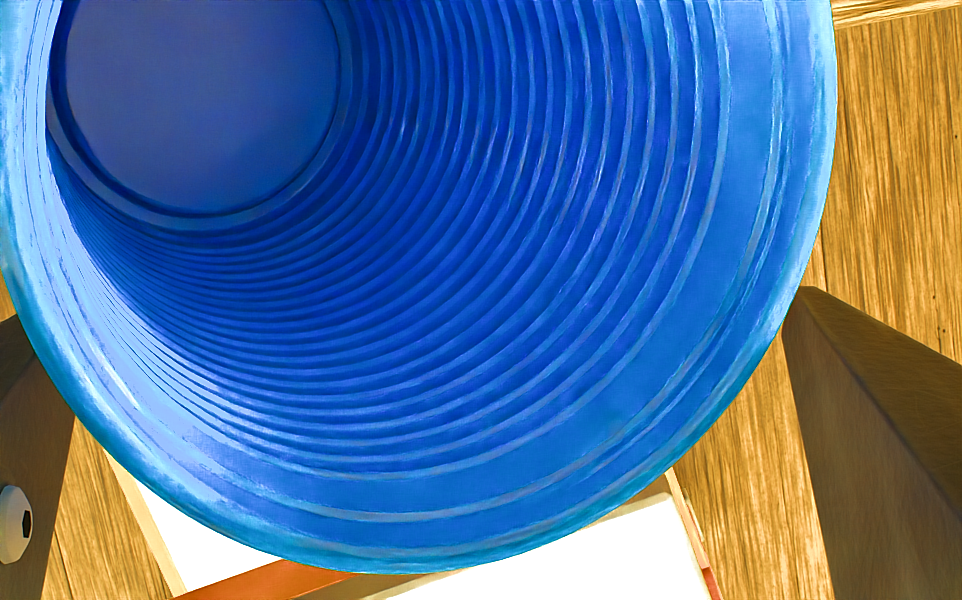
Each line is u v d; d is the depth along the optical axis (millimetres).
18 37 90
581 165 145
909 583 99
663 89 134
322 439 124
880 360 115
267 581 343
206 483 103
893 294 1158
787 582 1225
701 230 128
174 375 121
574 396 127
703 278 126
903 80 1113
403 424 131
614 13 137
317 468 117
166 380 117
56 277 99
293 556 106
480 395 133
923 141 1125
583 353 132
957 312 1161
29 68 95
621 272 135
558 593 307
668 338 126
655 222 134
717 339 123
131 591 1233
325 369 141
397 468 122
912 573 99
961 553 89
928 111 1119
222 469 107
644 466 118
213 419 116
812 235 120
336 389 138
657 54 133
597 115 143
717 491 1204
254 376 135
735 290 123
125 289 138
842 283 1156
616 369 127
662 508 301
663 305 128
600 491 117
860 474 111
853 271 1153
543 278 142
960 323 1164
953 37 1104
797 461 1196
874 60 1109
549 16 146
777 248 122
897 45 1106
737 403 1183
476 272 151
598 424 123
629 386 125
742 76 124
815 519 1210
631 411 123
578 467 120
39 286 94
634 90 138
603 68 140
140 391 106
